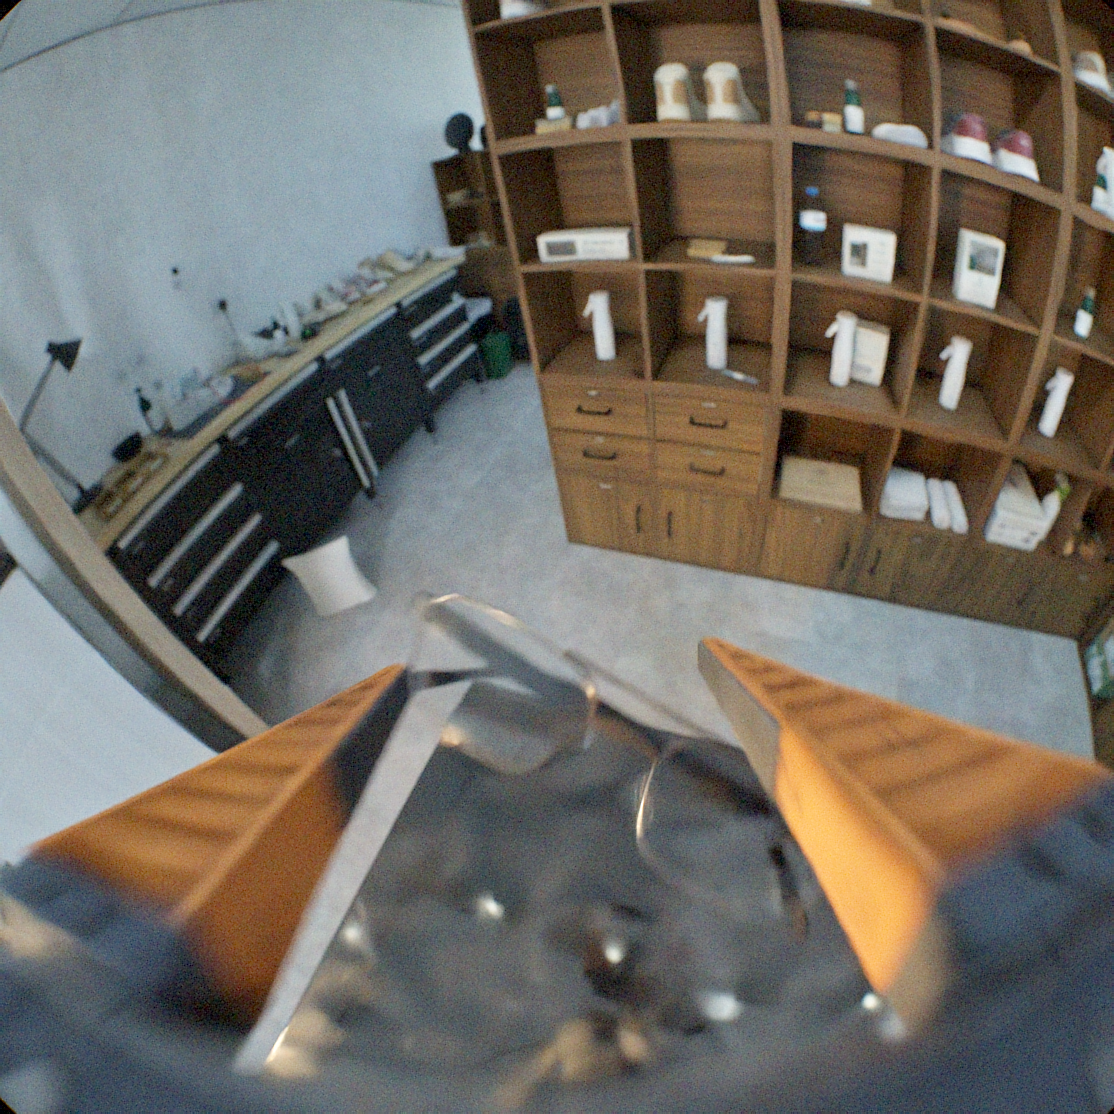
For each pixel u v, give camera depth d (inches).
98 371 51.70
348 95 73.58
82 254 42.04
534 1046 9.89
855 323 44.74
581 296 63.44
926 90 22.48
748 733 3.55
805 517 59.20
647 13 29.02
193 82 43.08
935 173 26.84
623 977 11.15
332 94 70.03
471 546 82.46
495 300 130.00
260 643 74.45
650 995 10.65
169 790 2.43
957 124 23.52
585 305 64.23
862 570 60.97
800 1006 9.48
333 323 75.90
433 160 104.68
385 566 82.29
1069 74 10.88
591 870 13.57
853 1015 8.79
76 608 54.79
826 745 2.62
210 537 60.04
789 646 61.41
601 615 69.46
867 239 36.25
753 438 54.67
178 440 56.42
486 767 16.38
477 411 112.77
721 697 4.24
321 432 75.71
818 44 28.96
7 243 29.16
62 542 27.81
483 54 33.19
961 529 50.74
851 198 40.97
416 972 11.69
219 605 62.55
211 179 57.00
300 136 68.87
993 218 33.69
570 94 43.10
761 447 55.05
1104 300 29.53
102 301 48.44
